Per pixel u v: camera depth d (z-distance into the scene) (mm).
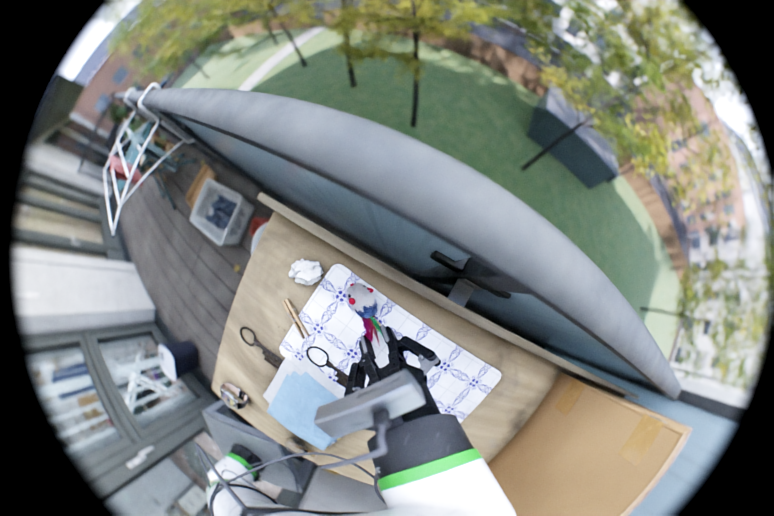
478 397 350
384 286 374
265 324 368
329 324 364
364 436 346
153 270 1231
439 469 117
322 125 146
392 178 142
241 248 1247
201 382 1146
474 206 140
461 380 354
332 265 377
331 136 145
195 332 1189
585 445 154
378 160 143
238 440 466
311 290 374
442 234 150
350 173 146
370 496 871
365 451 342
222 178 1295
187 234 1259
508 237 139
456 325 368
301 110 148
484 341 365
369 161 143
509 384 356
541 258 137
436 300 303
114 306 635
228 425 473
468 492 91
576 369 288
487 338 365
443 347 360
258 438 472
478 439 343
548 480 156
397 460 135
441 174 142
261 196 317
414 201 143
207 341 1185
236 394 351
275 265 377
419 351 271
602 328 134
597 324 135
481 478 105
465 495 88
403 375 159
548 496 121
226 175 1297
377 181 144
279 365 354
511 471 251
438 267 569
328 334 362
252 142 161
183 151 1340
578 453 154
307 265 352
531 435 296
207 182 1104
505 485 226
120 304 726
